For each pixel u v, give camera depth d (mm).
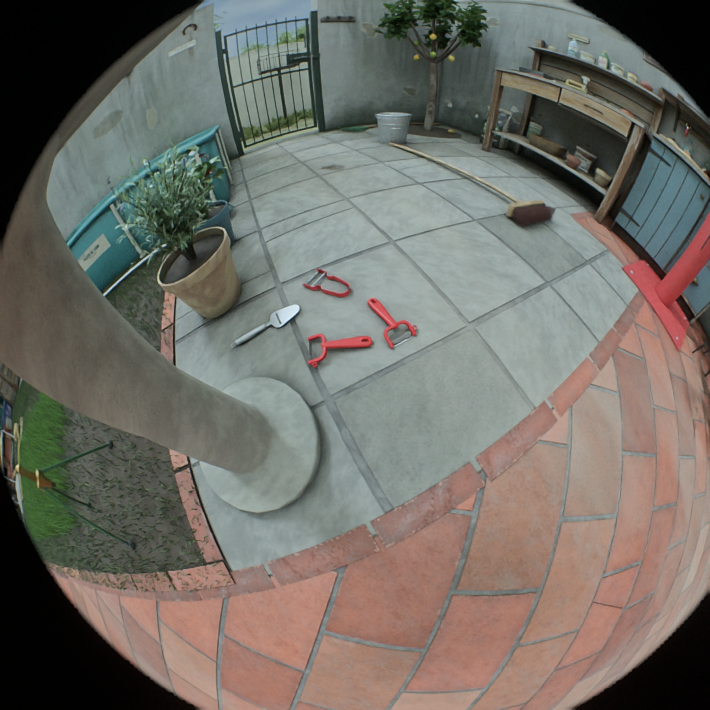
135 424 151
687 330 686
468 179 1116
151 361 170
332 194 977
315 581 341
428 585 342
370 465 465
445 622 290
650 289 778
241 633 233
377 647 258
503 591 320
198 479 422
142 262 786
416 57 1013
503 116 1361
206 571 308
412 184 1039
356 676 199
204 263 466
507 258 770
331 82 1349
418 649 253
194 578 289
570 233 924
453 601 318
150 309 669
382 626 290
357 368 566
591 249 878
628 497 377
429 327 622
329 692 151
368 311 643
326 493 436
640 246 917
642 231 820
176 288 456
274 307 651
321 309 646
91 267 626
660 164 420
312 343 596
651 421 475
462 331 621
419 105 1916
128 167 874
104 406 110
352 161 1222
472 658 220
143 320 638
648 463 412
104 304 109
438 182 1062
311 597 320
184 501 386
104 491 334
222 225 701
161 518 340
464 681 171
